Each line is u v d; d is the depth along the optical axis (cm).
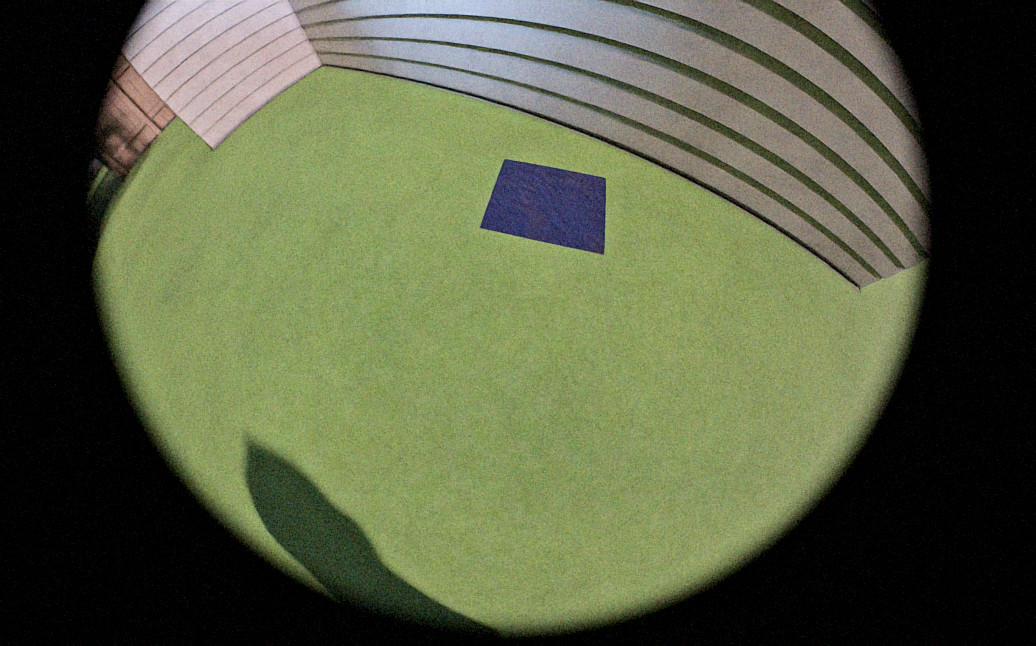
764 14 26.4
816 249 52.1
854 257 40.8
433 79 101.3
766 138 45.1
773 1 23.2
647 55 50.6
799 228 53.6
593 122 77.7
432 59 90.7
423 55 91.1
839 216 39.8
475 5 61.7
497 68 79.6
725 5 30.5
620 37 50.3
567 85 71.4
